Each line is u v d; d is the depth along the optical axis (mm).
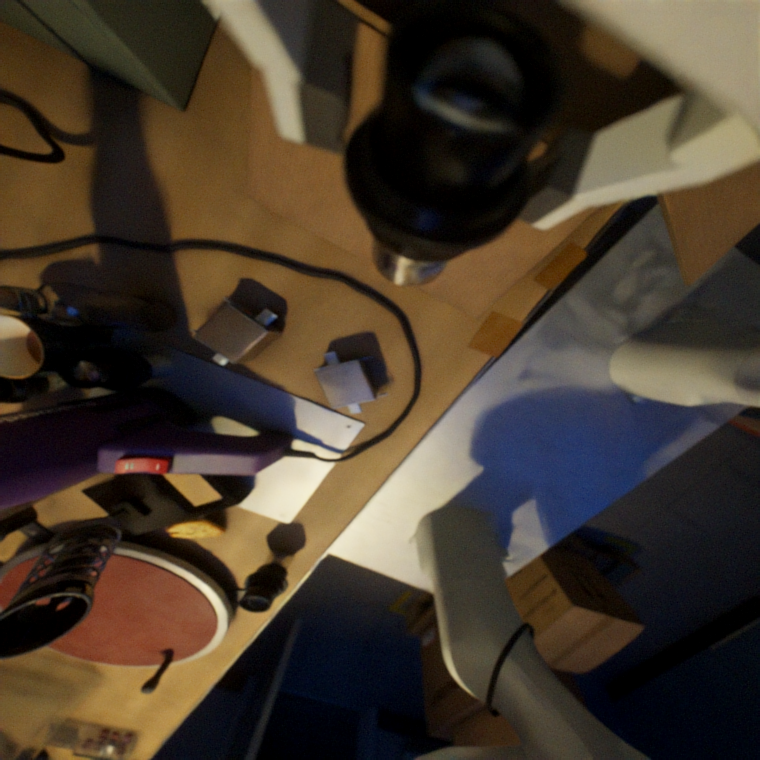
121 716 429
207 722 1574
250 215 208
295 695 1903
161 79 167
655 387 353
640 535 1424
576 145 60
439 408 258
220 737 1543
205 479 251
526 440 439
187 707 420
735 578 1515
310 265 219
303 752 2146
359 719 1949
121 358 198
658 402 407
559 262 216
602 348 391
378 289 225
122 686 404
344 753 2146
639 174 54
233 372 246
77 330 211
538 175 67
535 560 1146
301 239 213
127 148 196
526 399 417
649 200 876
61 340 195
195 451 199
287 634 1641
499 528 497
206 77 183
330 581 1548
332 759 2176
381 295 226
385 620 1649
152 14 148
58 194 205
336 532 307
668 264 356
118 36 142
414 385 247
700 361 291
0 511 205
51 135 194
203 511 265
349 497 291
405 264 86
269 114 121
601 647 990
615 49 174
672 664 1654
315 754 2154
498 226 65
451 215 57
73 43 163
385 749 1771
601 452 445
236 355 214
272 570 282
